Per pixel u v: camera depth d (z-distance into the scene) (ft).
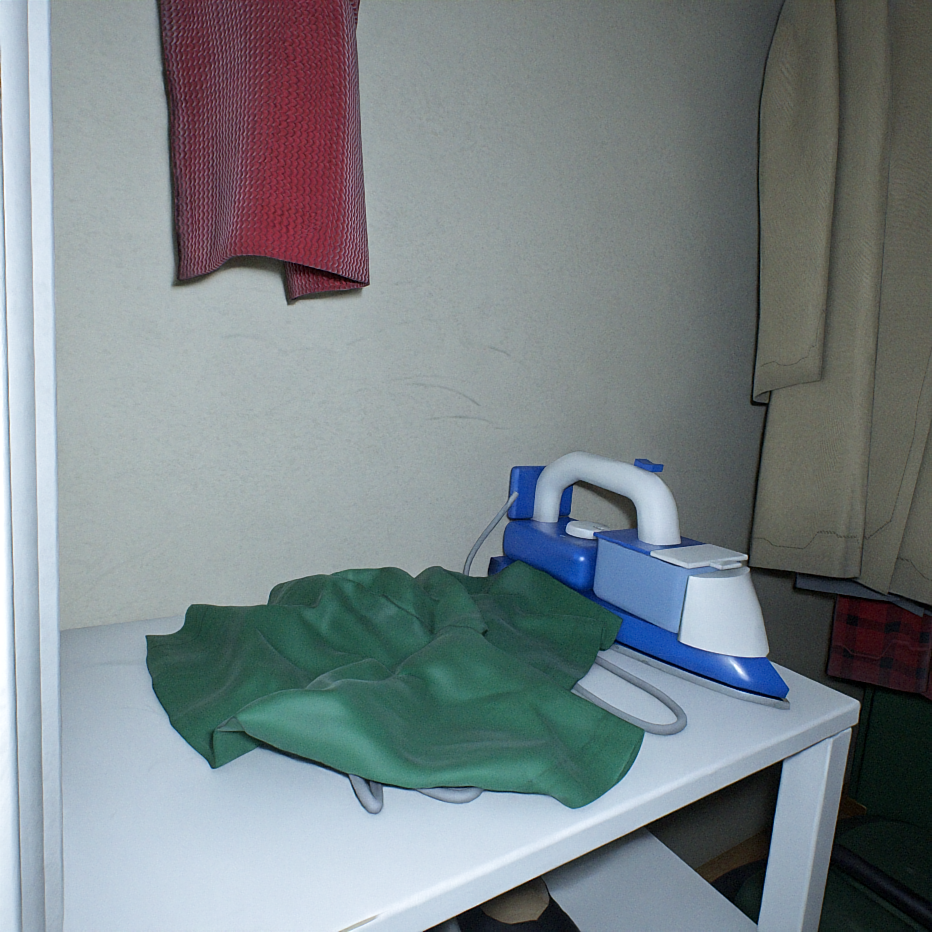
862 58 1.866
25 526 0.485
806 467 2.053
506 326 1.967
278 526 1.665
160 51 1.357
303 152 1.095
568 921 1.435
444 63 1.718
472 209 1.836
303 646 1.298
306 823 0.857
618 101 2.073
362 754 0.904
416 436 1.852
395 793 0.933
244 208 1.076
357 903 0.732
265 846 0.810
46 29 0.524
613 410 2.284
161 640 1.349
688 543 1.565
